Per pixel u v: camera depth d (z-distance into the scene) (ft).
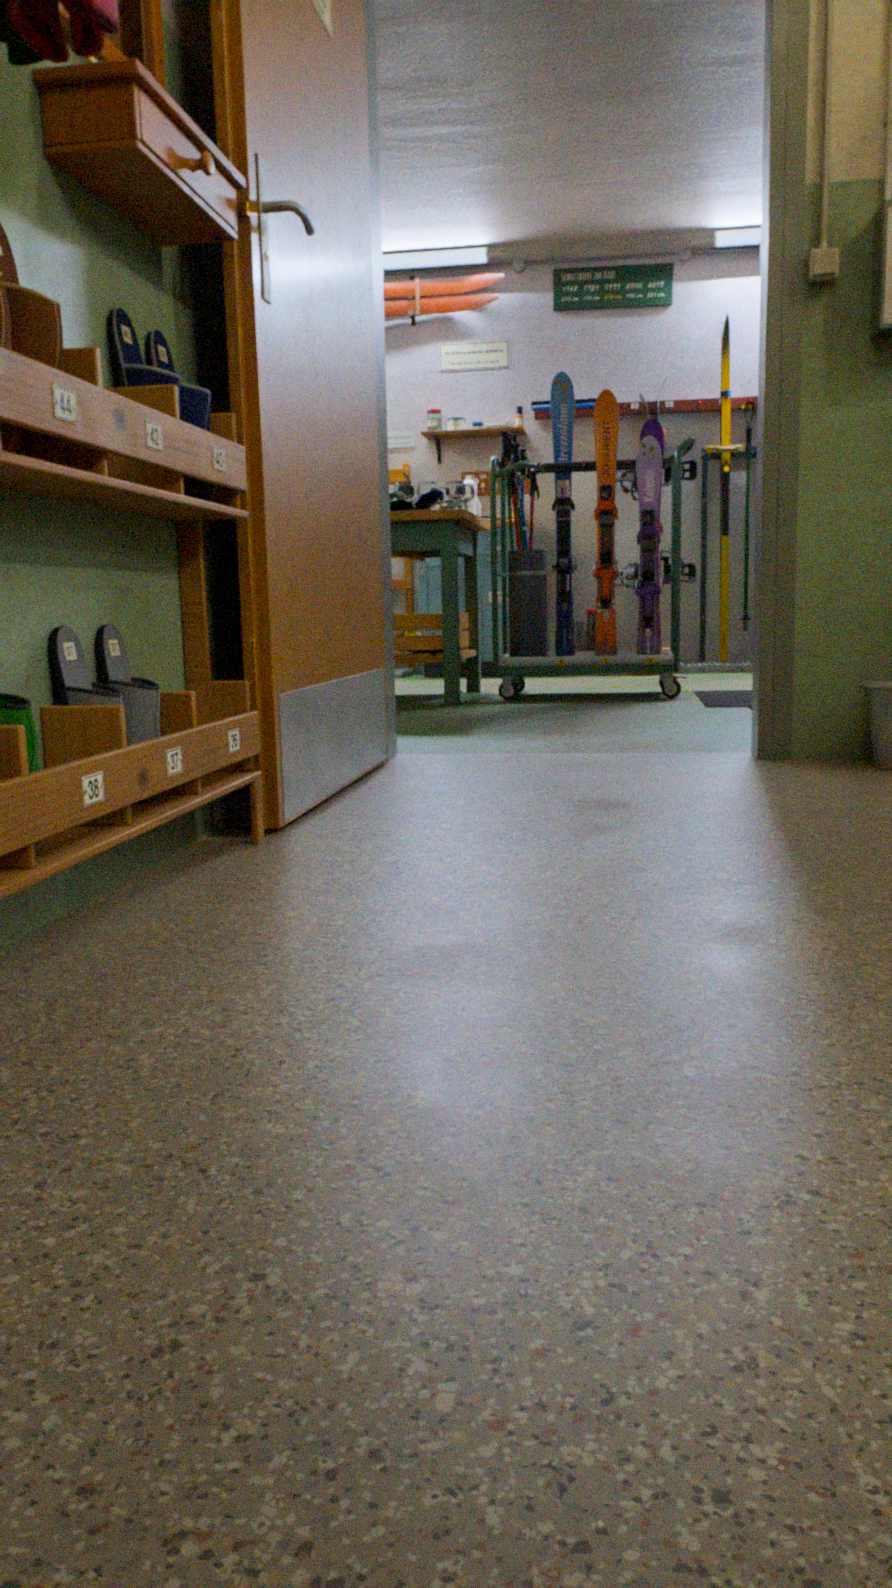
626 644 21.865
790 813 6.792
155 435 4.828
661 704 14.398
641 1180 2.501
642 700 15.066
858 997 3.621
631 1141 2.684
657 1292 2.092
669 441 21.157
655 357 20.959
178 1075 3.129
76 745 4.657
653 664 15.144
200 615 6.105
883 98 8.258
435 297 21.367
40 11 3.803
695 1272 2.152
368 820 6.876
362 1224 2.347
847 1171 2.520
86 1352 1.958
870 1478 1.638
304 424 6.939
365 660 8.560
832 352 8.579
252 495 6.184
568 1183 2.495
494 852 5.894
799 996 3.643
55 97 4.634
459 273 21.235
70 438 4.107
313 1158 2.636
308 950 4.259
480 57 13.638
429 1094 2.969
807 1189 2.446
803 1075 3.035
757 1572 1.483
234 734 5.804
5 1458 1.715
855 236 8.430
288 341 6.610
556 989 3.762
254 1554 1.530
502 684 15.592
